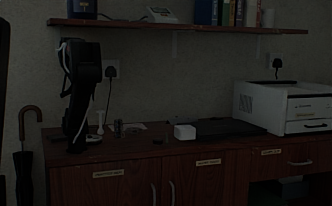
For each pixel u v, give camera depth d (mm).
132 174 1262
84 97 1091
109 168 1226
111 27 1484
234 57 1844
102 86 1617
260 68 1915
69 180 1182
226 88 1859
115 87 1640
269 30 1593
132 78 1663
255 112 1632
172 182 1327
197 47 1757
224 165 1400
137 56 1653
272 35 1906
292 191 1749
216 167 1388
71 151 1209
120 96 1657
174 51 1708
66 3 1499
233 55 1840
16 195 1486
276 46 1928
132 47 1636
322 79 2089
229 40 1816
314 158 1570
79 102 1106
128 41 1625
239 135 1476
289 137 1495
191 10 1711
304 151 1541
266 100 1552
